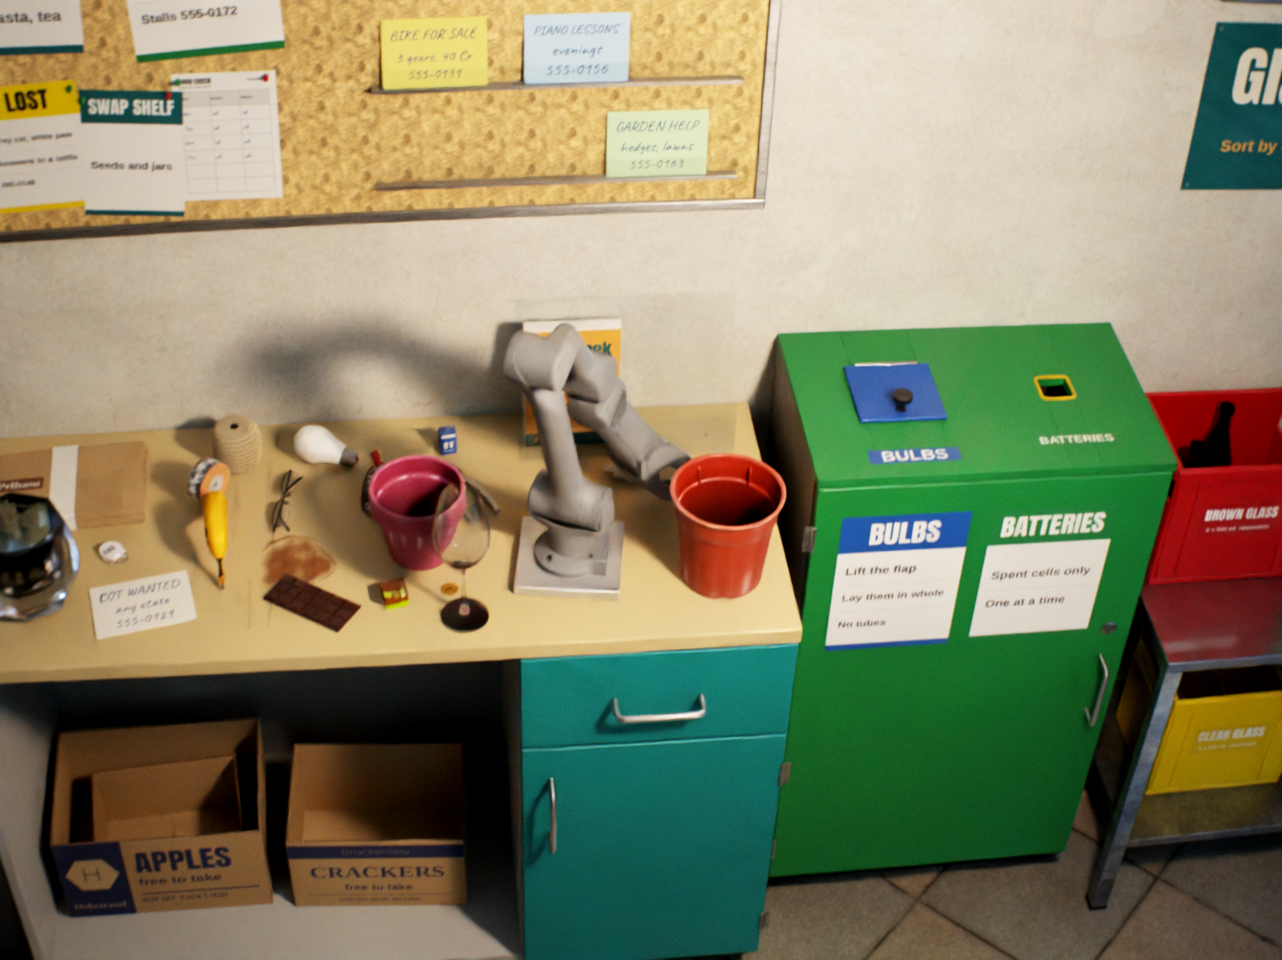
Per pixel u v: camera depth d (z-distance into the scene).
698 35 2.709
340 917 3.314
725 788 3.005
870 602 3.004
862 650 3.074
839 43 2.761
